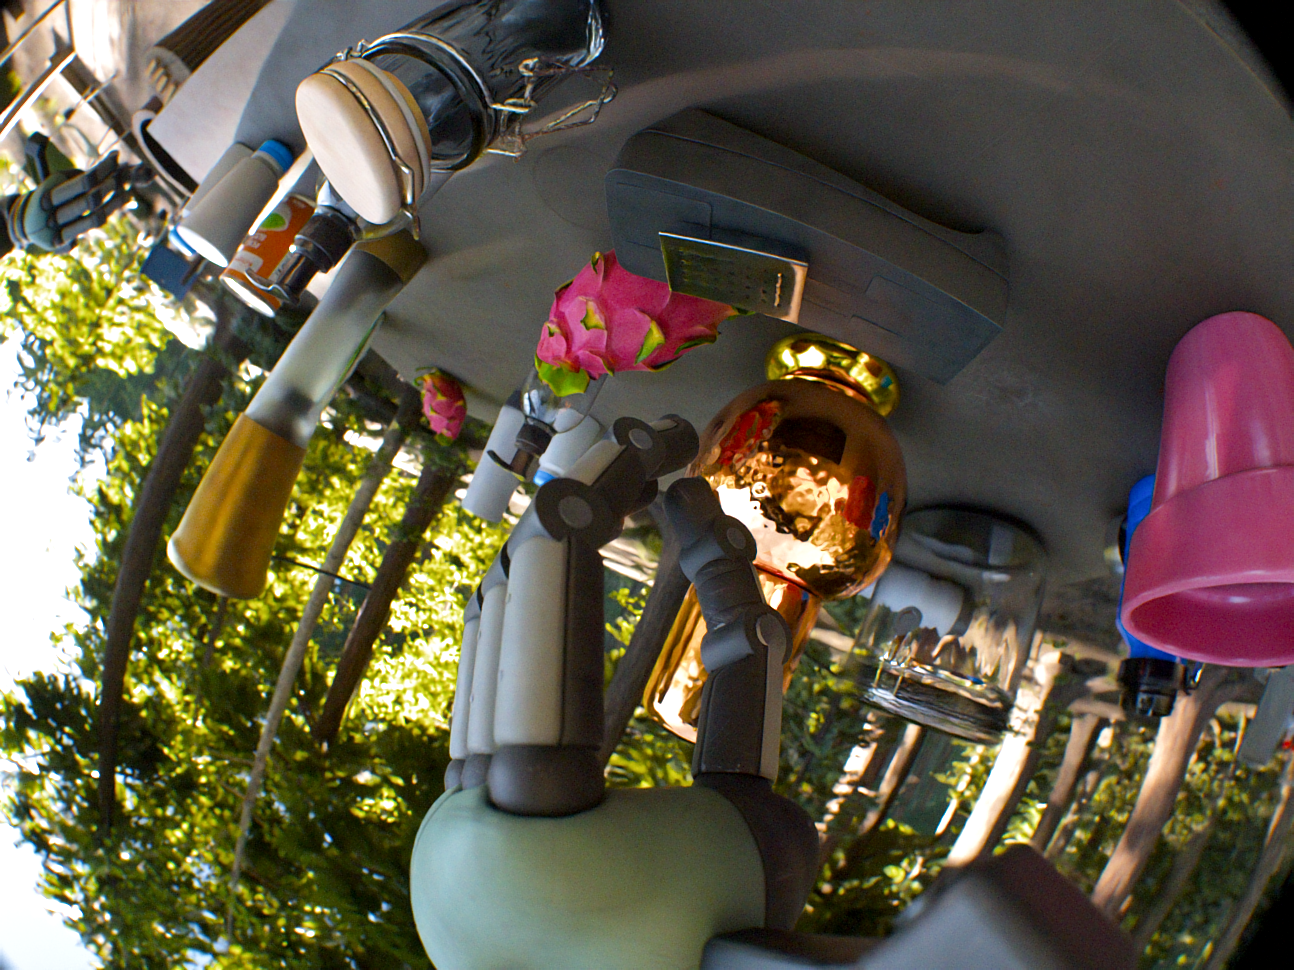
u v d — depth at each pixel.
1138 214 0.067
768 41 0.103
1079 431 0.182
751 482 0.218
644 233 0.158
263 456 0.284
